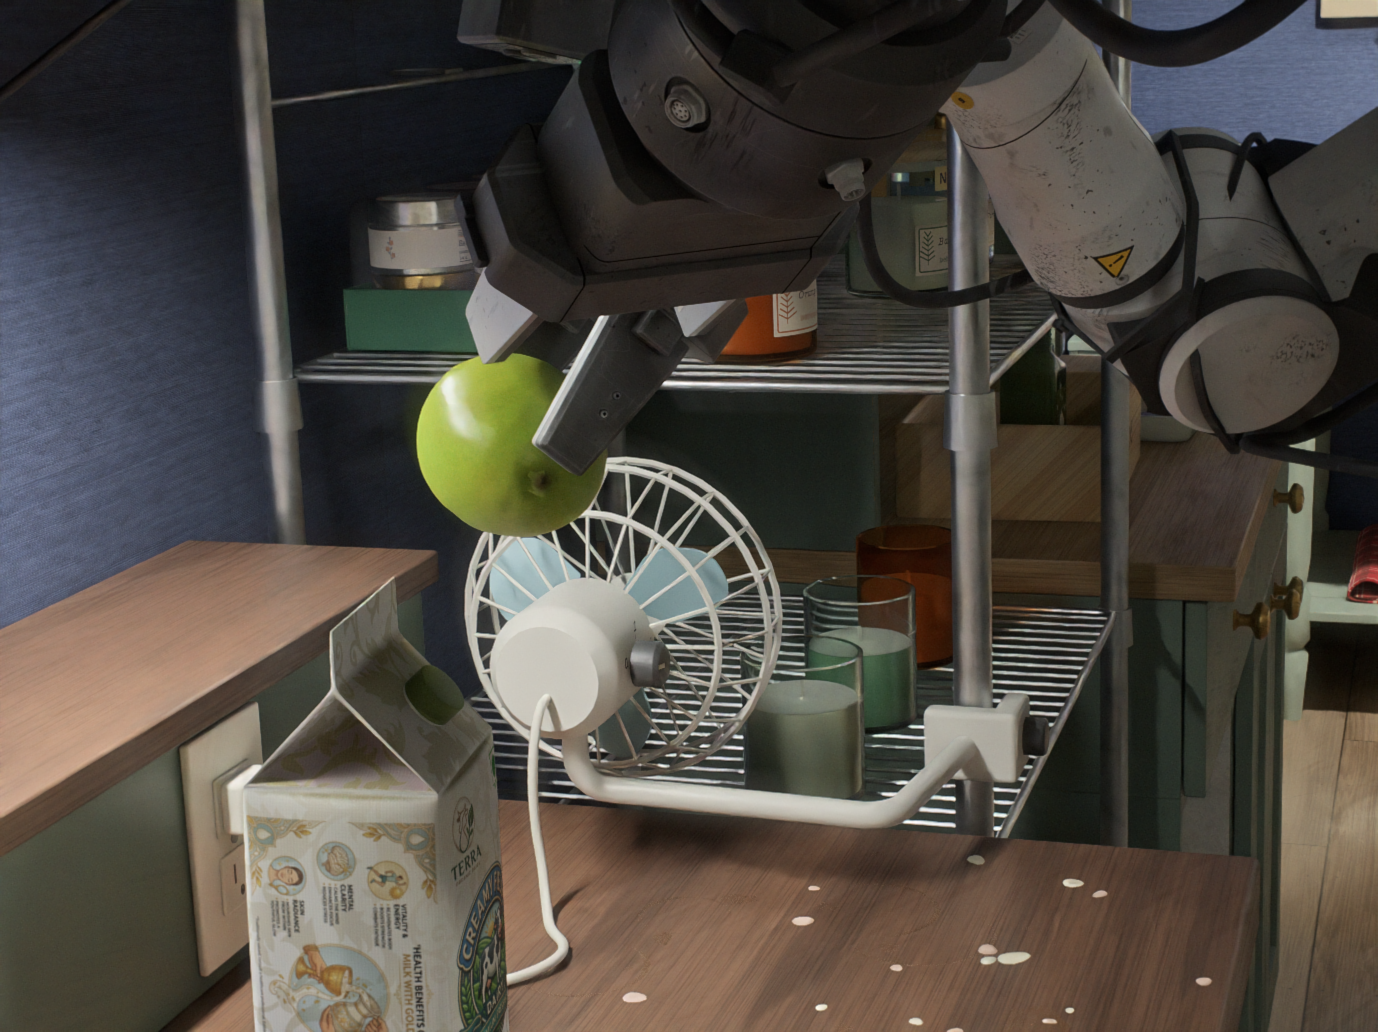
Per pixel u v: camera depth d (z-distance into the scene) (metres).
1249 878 1.202
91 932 1.016
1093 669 1.932
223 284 1.414
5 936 0.955
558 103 0.673
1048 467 2.039
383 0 1.612
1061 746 1.956
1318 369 1.003
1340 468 1.004
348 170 1.569
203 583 1.271
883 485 2.216
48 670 1.121
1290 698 4.204
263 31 1.336
